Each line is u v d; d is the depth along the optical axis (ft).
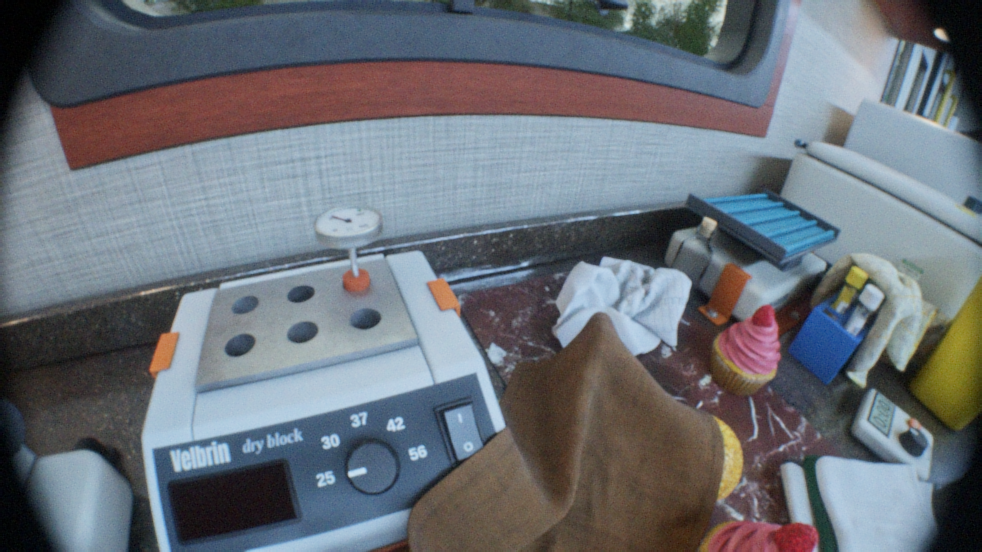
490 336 1.107
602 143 1.363
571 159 1.344
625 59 1.161
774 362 0.879
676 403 0.743
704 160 1.694
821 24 1.542
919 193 1.056
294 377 0.580
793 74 1.664
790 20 1.396
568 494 0.621
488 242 1.306
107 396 0.728
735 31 1.531
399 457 0.550
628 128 1.376
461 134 1.111
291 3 0.773
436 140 1.088
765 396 0.948
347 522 0.482
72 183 0.639
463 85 1.008
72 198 0.655
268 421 0.511
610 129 1.342
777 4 1.303
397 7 0.899
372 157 1.030
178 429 0.454
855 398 0.939
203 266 0.950
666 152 1.542
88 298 0.775
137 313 0.849
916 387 0.911
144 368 0.835
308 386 0.569
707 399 0.941
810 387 0.989
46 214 0.627
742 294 1.188
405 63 0.905
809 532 0.391
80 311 0.746
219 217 0.906
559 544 0.618
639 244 1.706
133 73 0.591
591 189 1.468
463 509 0.543
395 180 1.101
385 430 0.562
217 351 0.575
